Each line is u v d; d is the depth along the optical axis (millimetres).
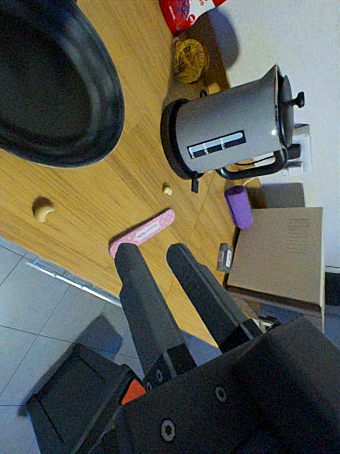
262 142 337
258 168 453
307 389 52
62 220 259
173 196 444
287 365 56
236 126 335
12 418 941
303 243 597
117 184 326
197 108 372
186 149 397
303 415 52
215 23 460
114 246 314
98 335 1291
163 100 416
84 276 283
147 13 378
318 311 484
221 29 465
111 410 808
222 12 441
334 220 810
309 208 653
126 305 107
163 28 414
